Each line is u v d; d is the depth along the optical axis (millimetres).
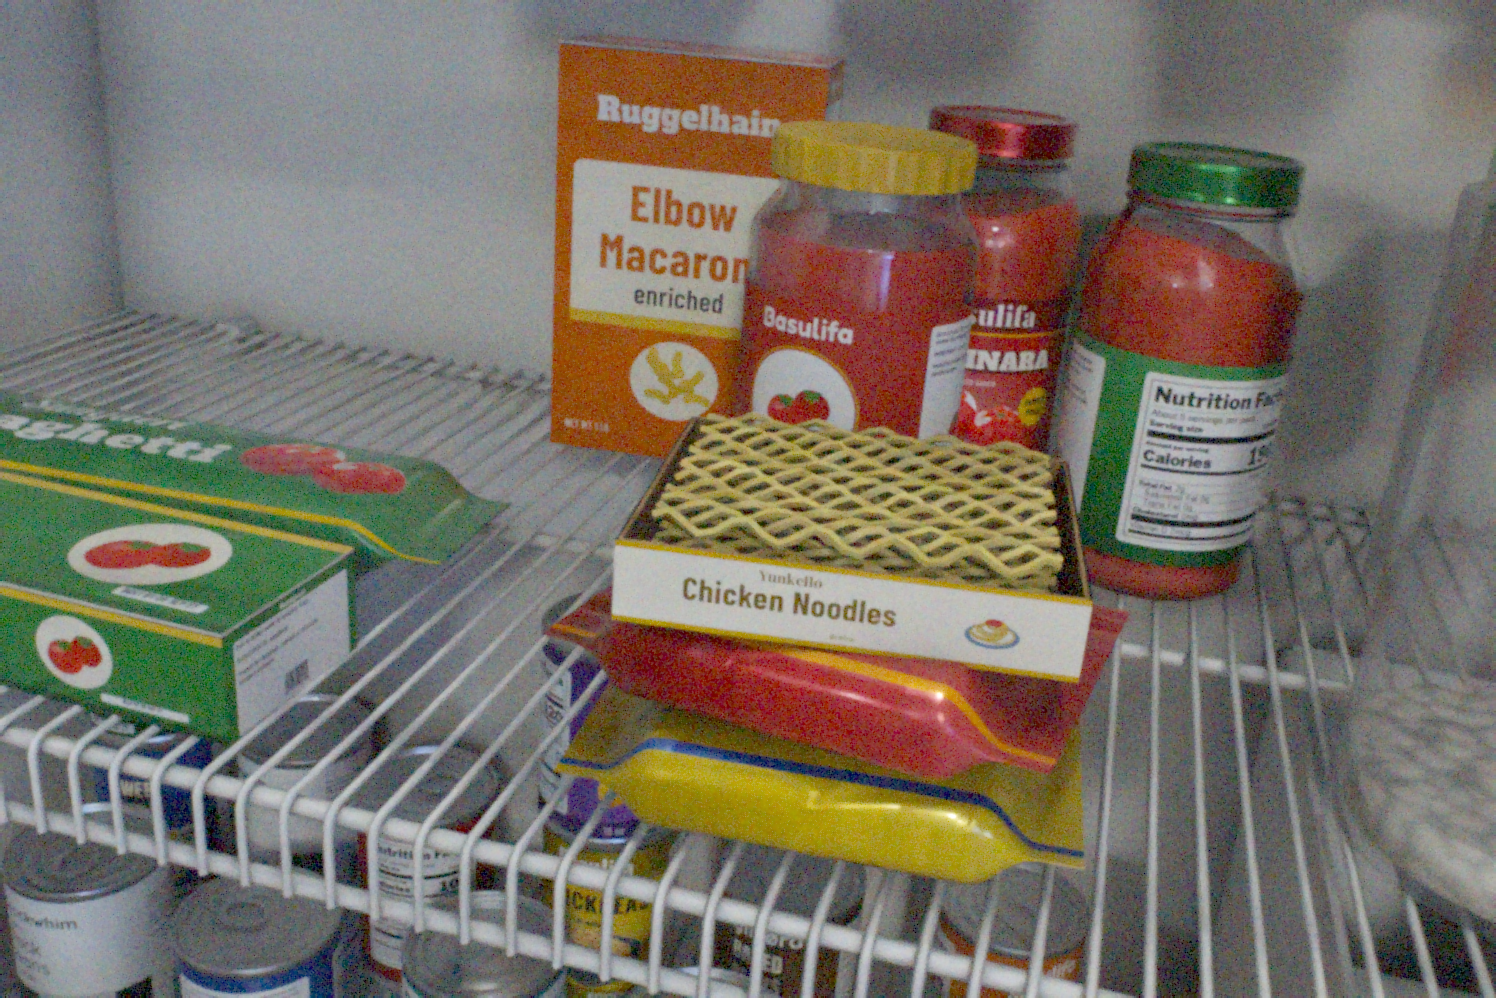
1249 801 412
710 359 622
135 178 789
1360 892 375
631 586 346
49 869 667
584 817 705
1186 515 519
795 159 453
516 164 724
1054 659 336
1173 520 519
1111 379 515
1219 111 624
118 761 391
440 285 760
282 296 789
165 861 397
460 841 370
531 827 373
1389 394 646
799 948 678
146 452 518
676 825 364
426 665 449
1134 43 624
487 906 662
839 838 354
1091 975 335
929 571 346
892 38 652
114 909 660
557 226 613
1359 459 660
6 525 440
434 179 739
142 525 447
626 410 638
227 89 754
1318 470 667
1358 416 653
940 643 339
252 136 759
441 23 709
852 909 687
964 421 590
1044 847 356
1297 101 615
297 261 779
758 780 355
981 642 337
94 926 657
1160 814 752
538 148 717
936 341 464
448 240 749
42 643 408
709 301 612
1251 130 624
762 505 356
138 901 669
